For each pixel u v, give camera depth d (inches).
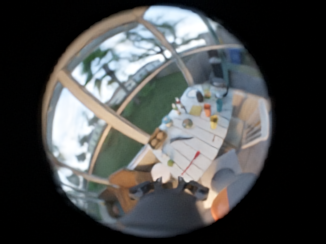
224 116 16.59
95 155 23.38
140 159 37.66
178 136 26.23
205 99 25.94
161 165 33.88
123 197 23.42
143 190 3.30
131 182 33.91
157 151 28.40
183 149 21.91
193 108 28.16
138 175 30.92
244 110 17.50
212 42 29.26
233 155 10.68
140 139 33.71
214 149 14.71
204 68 50.95
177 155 22.00
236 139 14.20
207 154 15.50
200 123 22.68
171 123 30.62
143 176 32.60
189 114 28.39
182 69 34.44
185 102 33.64
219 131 16.10
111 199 29.95
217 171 11.98
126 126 27.81
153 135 32.60
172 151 24.18
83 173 18.16
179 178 4.73
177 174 17.65
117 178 27.96
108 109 22.60
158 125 80.85
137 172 32.72
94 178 23.32
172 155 23.20
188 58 96.02
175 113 34.18
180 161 19.99
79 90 12.02
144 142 35.69
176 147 24.11
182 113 31.20
